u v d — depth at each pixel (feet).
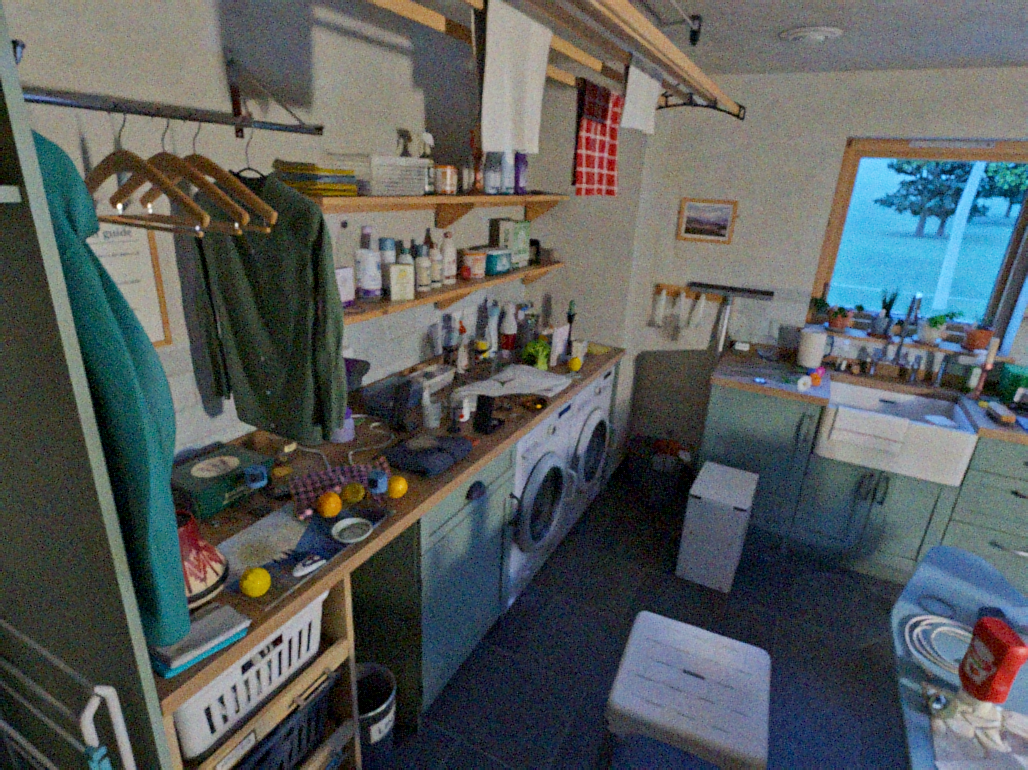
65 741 3.967
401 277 6.498
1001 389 8.857
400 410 6.612
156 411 2.985
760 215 10.086
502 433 6.659
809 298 10.101
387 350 7.647
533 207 10.138
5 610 3.755
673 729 4.488
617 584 8.829
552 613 8.166
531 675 7.131
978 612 4.168
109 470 2.715
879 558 8.985
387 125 6.789
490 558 7.009
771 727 6.610
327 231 4.046
